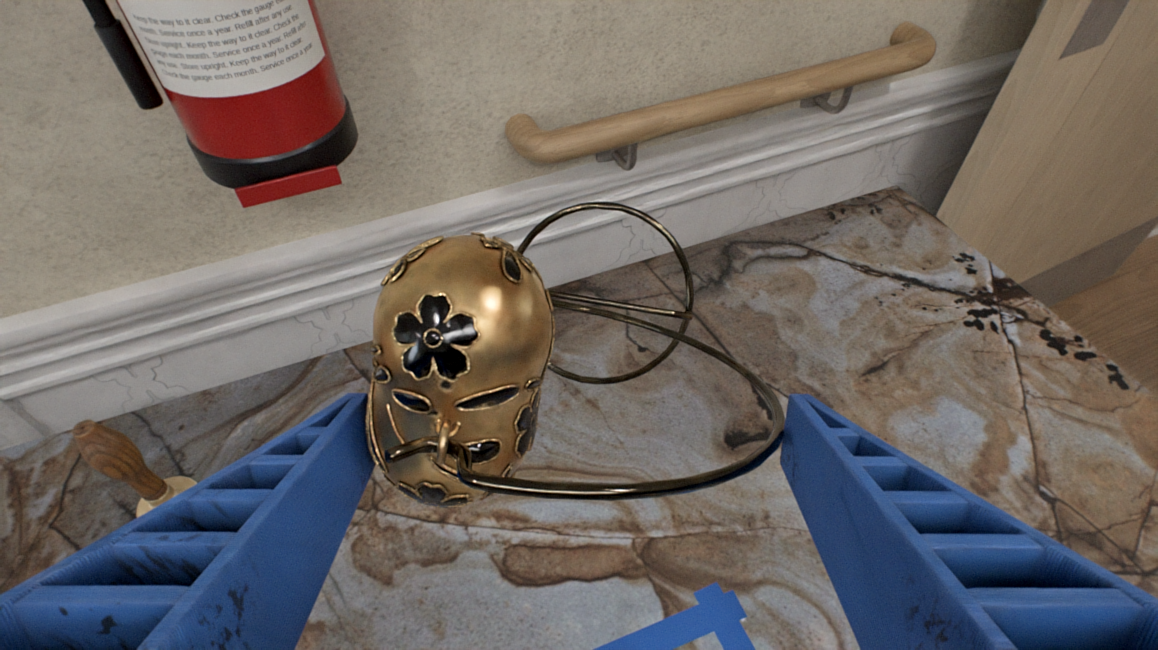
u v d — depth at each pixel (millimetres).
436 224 878
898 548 82
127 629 71
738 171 1078
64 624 71
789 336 654
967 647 68
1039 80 973
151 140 688
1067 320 1812
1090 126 1161
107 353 838
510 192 903
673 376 622
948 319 666
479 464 112
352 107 749
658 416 593
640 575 498
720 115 875
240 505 89
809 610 479
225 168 582
